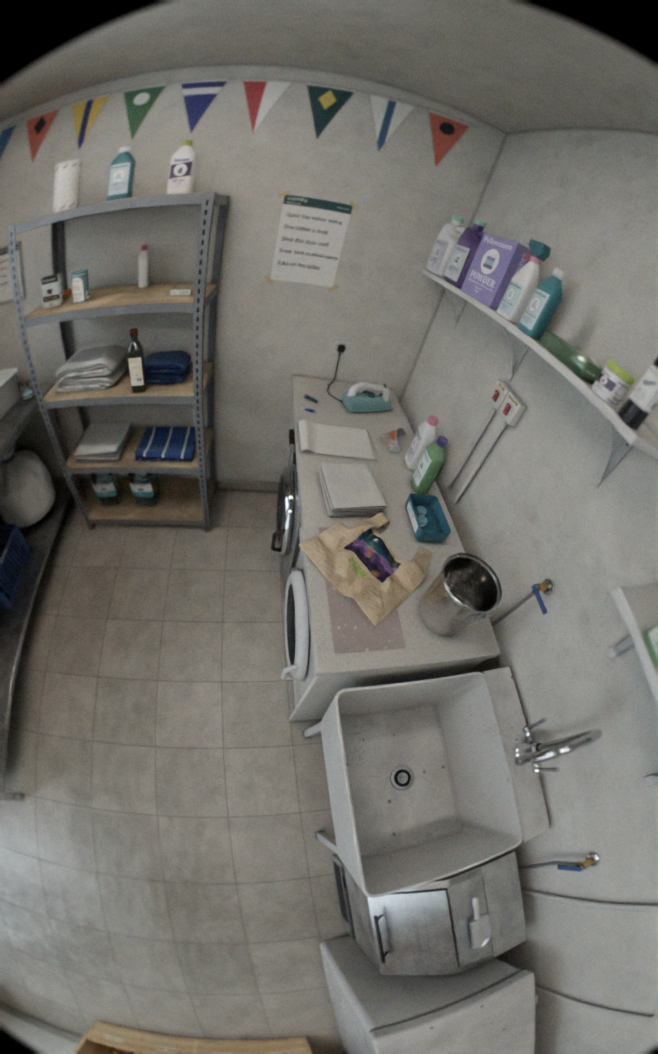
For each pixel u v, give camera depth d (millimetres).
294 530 1490
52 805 959
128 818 1069
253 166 778
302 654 1180
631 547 636
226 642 1702
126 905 801
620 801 538
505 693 957
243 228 1018
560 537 862
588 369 545
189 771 1288
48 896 656
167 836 1078
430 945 566
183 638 1650
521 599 1011
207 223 749
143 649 1555
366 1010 401
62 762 1101
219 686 1562
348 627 923
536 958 514
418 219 1055
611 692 653
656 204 300
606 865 493
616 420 492
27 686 1229
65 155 412
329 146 740
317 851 1203
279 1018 570
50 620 1464
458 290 948
